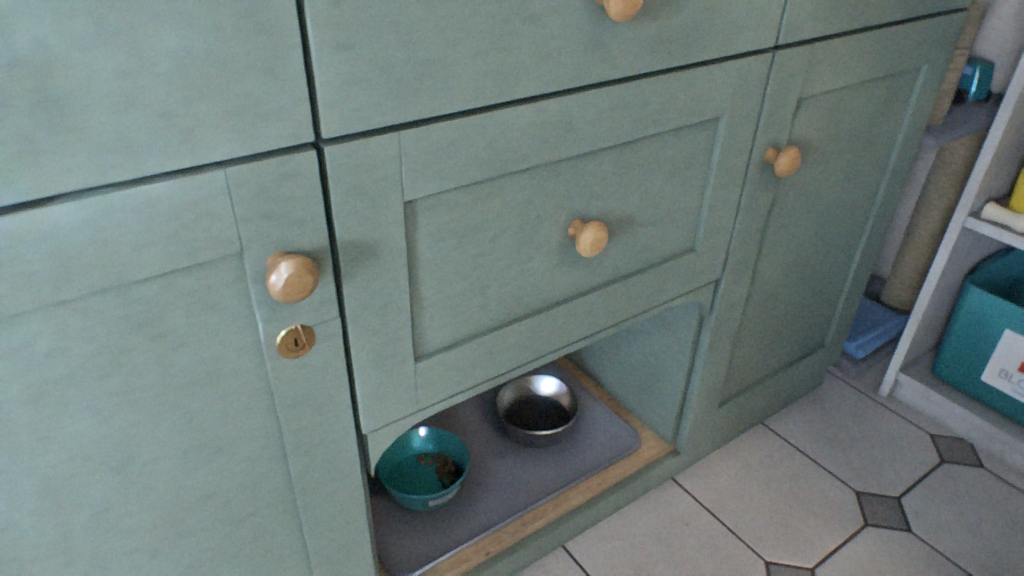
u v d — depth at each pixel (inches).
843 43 32.48
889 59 35.58
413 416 27.48
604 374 47.27
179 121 17.20
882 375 54.16
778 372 46.72
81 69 15.50
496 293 27.25
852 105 36.21
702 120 29.11
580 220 27.97
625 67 25.10
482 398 46.71
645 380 43.72
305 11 17.81
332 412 24.77
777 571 39.55
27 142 15.56
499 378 29.51
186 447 22.25
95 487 21.03
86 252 17.39
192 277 19.65
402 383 26.13
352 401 25.97
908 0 33.97
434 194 23.21
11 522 19.98
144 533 22.89
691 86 27.69
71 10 14.89
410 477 40.63
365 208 21.53
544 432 41.71
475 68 21.45
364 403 25.48
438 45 20.34
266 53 17.64
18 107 15.16
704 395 41.54
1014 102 39.31
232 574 26.14
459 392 28.58
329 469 26.04
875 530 42.06
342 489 26.98
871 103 37.26
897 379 51.28
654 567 39.55
